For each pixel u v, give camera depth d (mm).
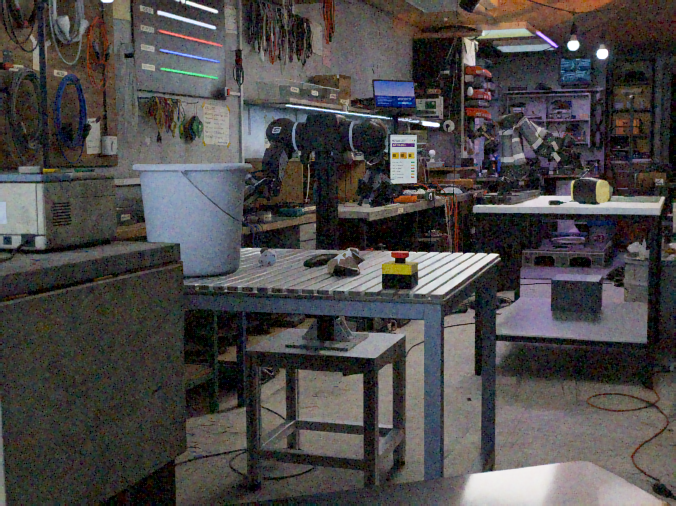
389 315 2016
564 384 4466
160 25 4425
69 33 3759
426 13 7993
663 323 5544
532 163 10801
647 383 4373
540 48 10141
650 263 4313
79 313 1351
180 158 4669
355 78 7180
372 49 7560
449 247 6951
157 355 1561
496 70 11091
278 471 3261
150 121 4392
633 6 7681
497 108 11134
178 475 3228
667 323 5541
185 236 2246
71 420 1341
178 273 1620
